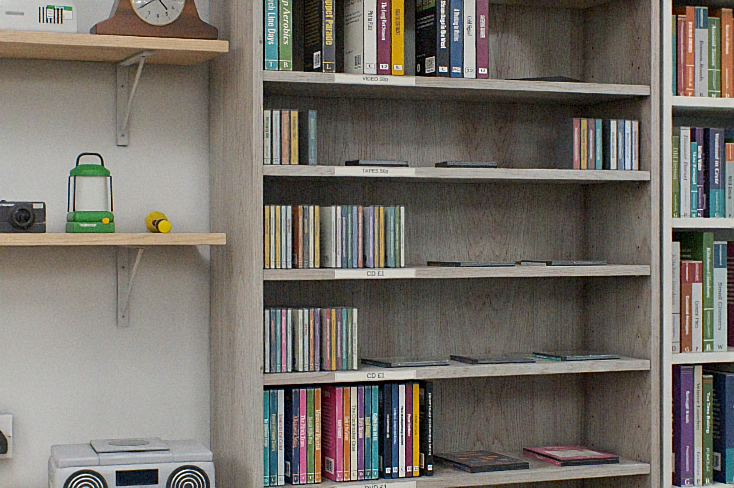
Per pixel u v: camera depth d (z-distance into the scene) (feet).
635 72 10.679
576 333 11.336
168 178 10.291
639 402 10.648
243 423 9.629
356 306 10.678
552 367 10.228
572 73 11.311
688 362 10.629
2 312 9.884
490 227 11.065
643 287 10.594
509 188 11.121
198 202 10.370
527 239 11.179
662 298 10.549
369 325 10.716
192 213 10.355
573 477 10.292
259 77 9.435
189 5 9.746
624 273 10.432
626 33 10.788
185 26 9.738
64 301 10.034
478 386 11.036
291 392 9.647
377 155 10.731
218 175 10.131
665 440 10.547
